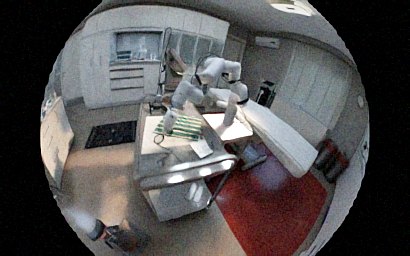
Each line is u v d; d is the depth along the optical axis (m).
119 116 1.949
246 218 0.964
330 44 0.961
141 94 2.358
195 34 2.067
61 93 1.468
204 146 0.659
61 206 0.335
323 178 1.509
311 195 1.203
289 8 0.776
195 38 2.102
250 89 3.645
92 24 0.836
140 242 0.576
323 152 1.605
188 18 1.749
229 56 3.546
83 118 1.637
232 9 1.728
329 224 0.497
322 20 0.449
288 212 1.011
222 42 2.415
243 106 0.883
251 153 1.667
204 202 0.867
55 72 0.901
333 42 0.782
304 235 0.701
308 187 1.334
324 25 0.545
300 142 1.033
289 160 0.836
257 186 1.311
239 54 3.600
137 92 2.286
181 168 0.416
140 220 0.774
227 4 1.531
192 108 1.054
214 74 0.590
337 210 0.560
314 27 0.888
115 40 1.668
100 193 0.819
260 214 1.004
